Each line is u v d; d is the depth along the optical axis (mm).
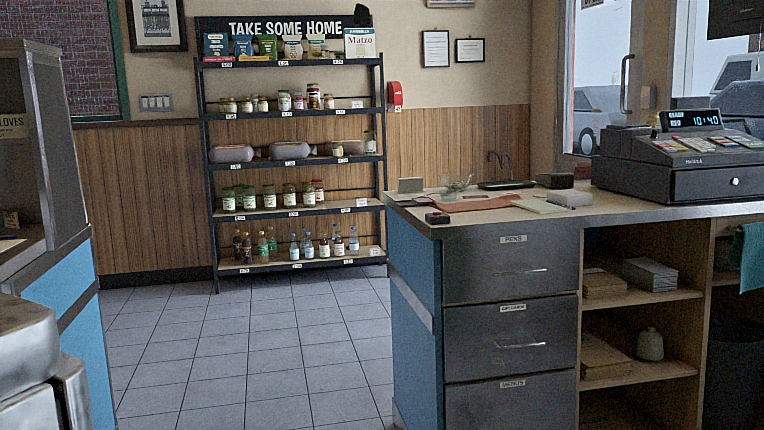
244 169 4235
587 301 1748
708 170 1693
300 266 4084
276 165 3927
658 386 2040
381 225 4511
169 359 3014
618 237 2209
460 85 4433
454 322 1616
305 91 4219
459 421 1675
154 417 2461
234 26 4027
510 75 4495
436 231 1552
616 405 2193
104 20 5993
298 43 4060
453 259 1581
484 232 1579
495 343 1640
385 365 2857
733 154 1724
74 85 6047
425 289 1698
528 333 1667
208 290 4096
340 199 4412
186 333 3346
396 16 4249
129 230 4157
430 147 4475
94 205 4081
